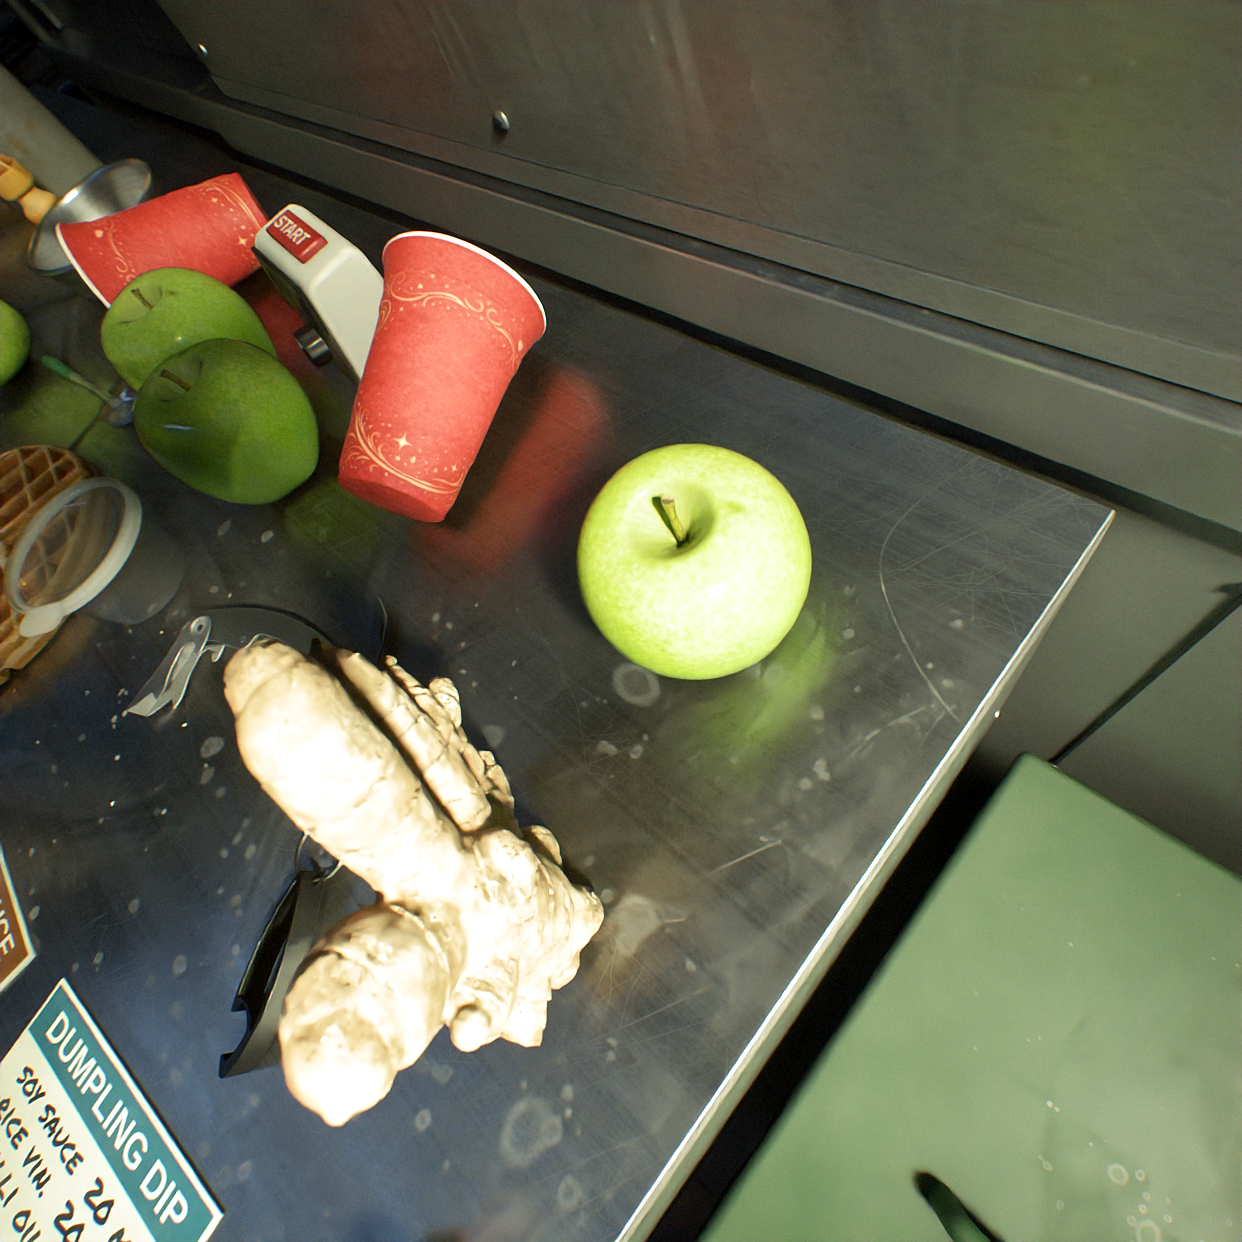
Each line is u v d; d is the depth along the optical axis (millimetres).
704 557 199
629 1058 219
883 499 268
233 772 312
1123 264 191
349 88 388
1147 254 184
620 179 301
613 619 210
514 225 374
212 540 380
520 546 313
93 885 311
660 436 314
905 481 269
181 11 446
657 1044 218
